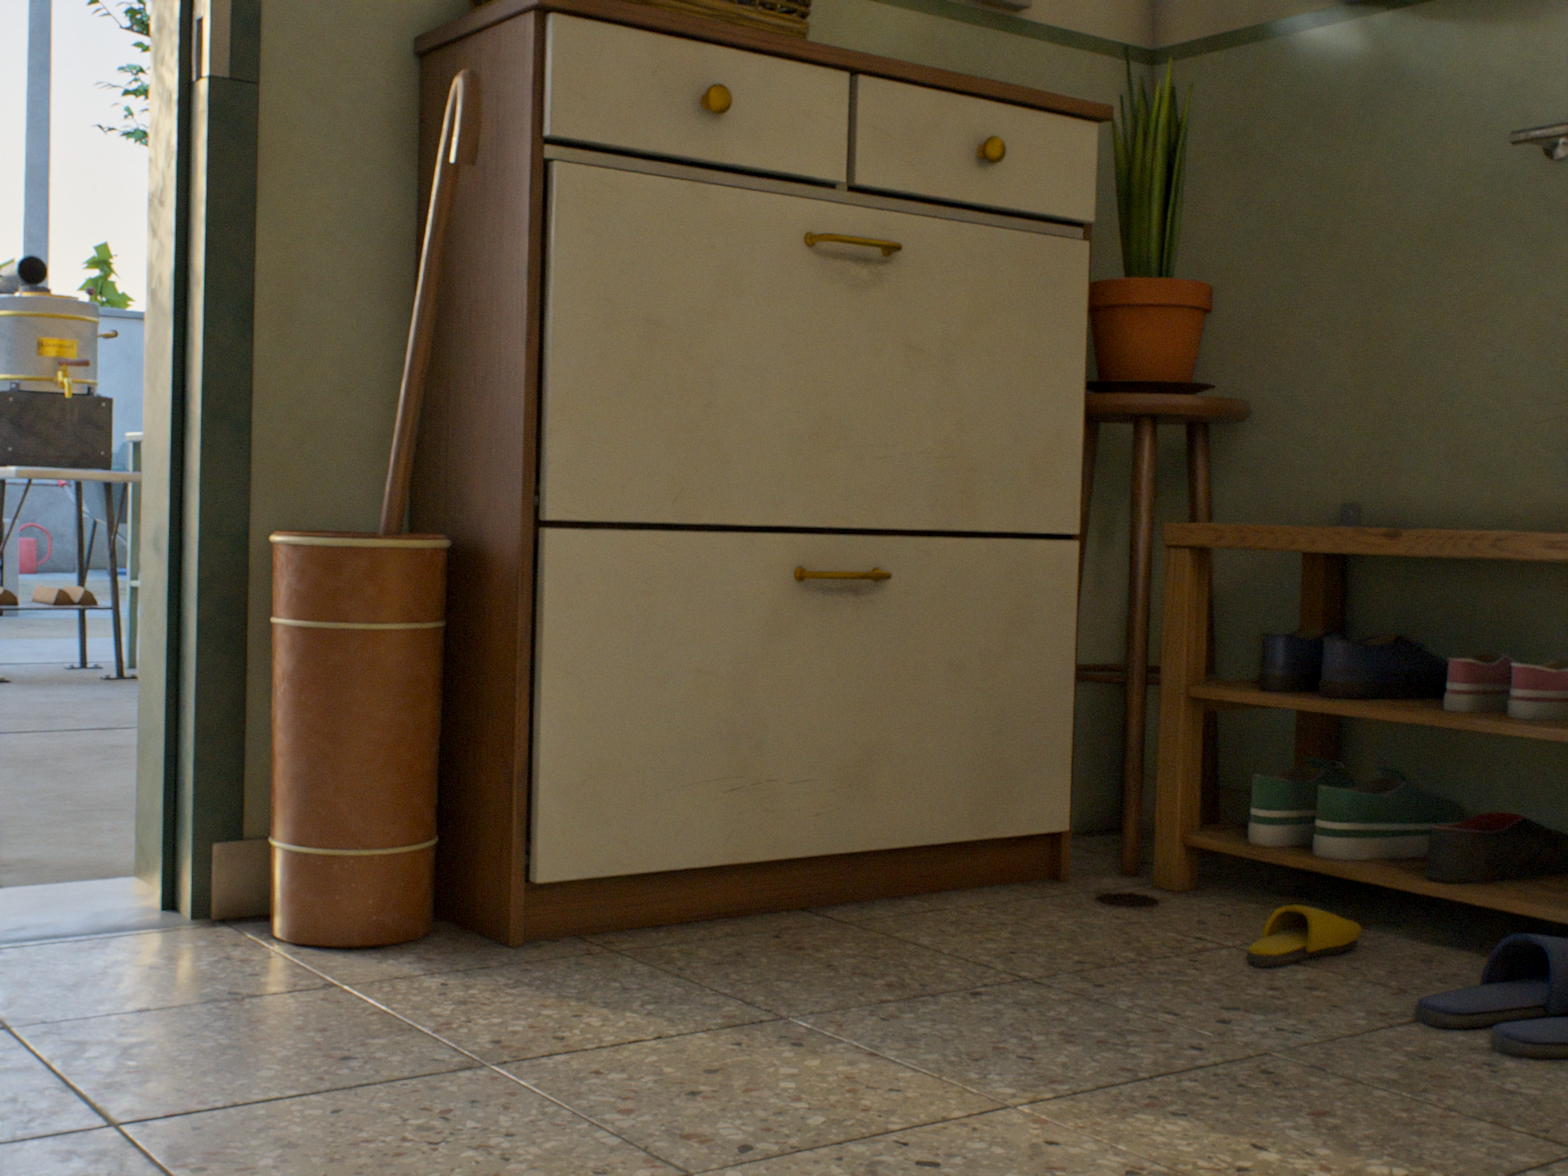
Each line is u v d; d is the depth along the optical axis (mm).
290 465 2095
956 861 2355
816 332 2149
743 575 2105
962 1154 1373
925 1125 1441
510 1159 1335
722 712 2096
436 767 2015
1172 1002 1833
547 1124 1413
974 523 2299
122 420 11761
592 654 1997
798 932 2092
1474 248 2404
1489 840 2113
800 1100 1490
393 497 1934
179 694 2080
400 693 1954
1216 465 2742
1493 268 2382
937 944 2053
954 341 2268
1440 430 2442
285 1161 1318
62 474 4488
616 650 2014
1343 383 2564
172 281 2065
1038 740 2376
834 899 2246
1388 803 2243
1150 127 2572
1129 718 2507
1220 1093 1543
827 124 2145
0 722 3791
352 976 1838
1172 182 2609
